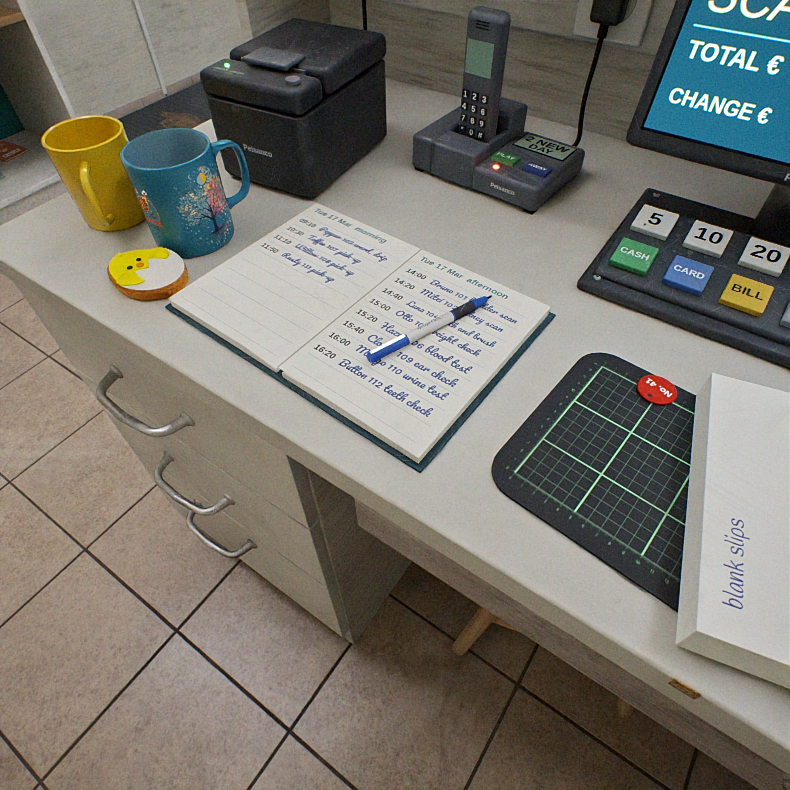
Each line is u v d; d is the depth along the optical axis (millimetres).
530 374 468
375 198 650
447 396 437
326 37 638
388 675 1011
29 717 976
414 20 795
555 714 966
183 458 757
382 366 459
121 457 1328
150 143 555
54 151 541
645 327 503
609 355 476
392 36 831
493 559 364
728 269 509
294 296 518
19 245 601
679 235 536
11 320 1651
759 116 467
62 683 1011
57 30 2110
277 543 763
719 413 396
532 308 502
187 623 1076
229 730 959
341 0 841
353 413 428
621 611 341
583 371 465
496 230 604
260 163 639
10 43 1799
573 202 638
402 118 785
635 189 654
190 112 2417
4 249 596
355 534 753
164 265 547
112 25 2263
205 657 1037
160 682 1009
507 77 771
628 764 918
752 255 505
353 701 984
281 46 621
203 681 1009
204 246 573
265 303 513
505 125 655
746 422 391
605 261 533
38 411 1424
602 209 628
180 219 543
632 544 365
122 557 1165
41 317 700
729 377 418
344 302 512
